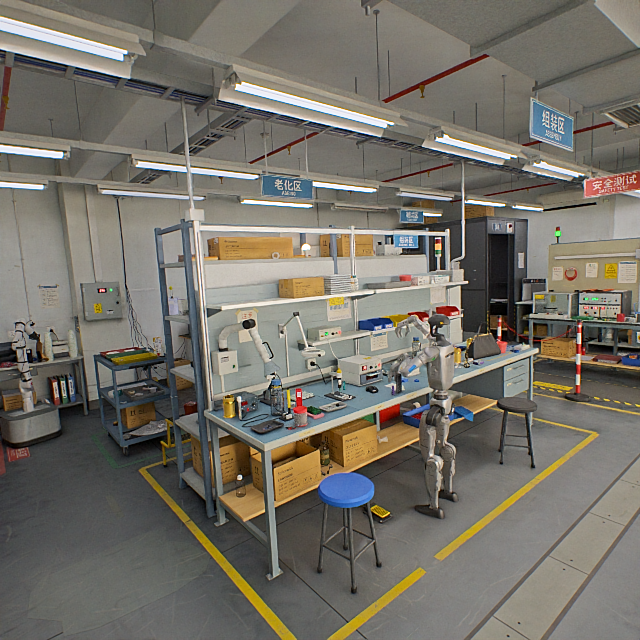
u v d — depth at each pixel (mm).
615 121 2595
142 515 2910
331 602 2069
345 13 2641
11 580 2335
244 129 4684
